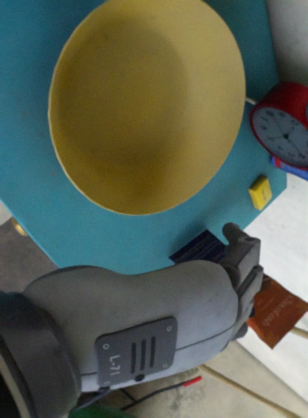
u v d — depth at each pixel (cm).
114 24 22.5
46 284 11.7
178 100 31.0
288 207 63.3
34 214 28.1
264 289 34.1
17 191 26.0
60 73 20.2
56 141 19.8
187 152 31.5
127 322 12.0
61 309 11.1
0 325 9.0
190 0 19.9
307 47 34.5
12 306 9.9
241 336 21.5
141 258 39.8
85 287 11.8
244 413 161.0
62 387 9.1
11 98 22.0
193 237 44.4
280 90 32.7
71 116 25.2
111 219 34.0
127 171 30.3
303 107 30.3
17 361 8.4
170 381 194.7
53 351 9.7
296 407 151.4
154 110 30.3
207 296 14.1
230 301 15.0
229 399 171.6
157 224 38.7
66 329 11.0
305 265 71.1
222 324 14.9
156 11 21.7
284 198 62.6
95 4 21.9
